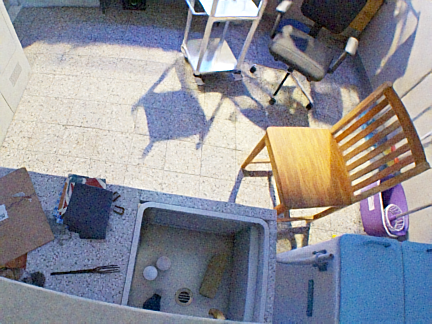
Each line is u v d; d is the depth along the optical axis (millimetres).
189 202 820
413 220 1396
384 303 706
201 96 2014
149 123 1937
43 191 853
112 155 1853
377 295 720
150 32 2314
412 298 692
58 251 781
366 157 1111
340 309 728
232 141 1859
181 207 811
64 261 769
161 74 2110
